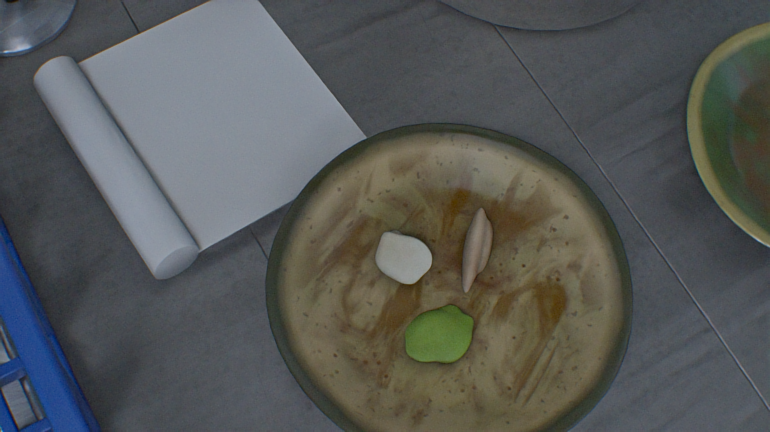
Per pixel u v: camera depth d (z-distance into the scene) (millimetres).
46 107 555
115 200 511
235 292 515
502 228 523
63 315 506
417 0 592
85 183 537
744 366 506
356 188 523
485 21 587
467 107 563
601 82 573
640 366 505
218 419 487
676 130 562
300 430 487
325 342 491
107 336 503
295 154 543
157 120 544
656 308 518
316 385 475
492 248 518
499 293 508
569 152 554
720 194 525
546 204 524
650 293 521
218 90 556
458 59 576
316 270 507
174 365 498
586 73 575
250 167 537
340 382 481
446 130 531
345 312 502
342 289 507
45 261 518
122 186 511
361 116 559
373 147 527
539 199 525
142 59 561
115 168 515
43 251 520
